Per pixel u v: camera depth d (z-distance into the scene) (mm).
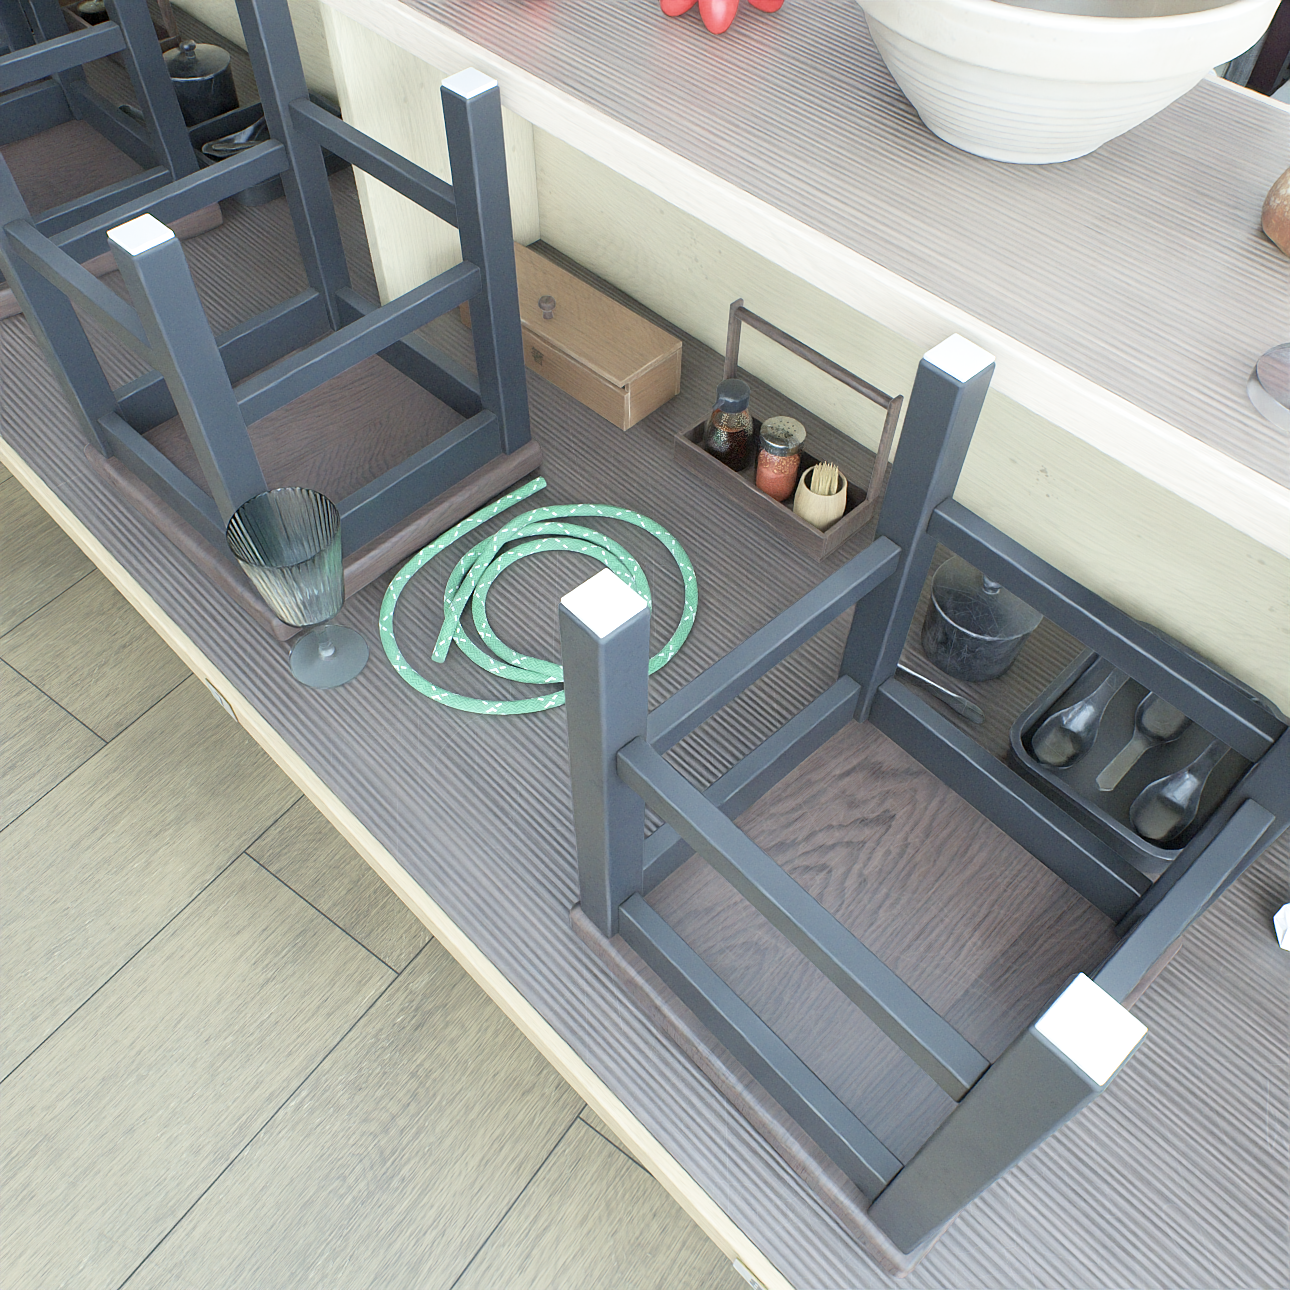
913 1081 767
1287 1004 839
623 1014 825
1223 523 933
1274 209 723
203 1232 1377
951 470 722
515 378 1064
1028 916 841
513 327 1020
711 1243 1380
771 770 872
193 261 1371
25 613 1950
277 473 1107
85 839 1693
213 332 1290
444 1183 1415
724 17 881
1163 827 918
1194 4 784
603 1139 1450
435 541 1087
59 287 898
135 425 1123
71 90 1467
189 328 771
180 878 1657
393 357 1192
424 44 915
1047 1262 733
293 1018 1536
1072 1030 423
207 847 1688
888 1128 749
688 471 1167
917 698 898
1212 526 942
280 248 1391
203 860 1675
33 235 905
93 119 1466
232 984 1563
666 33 899
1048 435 1012
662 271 1276
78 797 1735
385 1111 1466
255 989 1560
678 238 1224
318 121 1020
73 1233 1374
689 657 1023
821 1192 736
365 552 1047
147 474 1063
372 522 1041
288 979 1569
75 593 1979
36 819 1711
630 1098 790
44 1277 1345
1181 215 755
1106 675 1016
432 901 876
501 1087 1487
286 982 1566
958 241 732
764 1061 728
